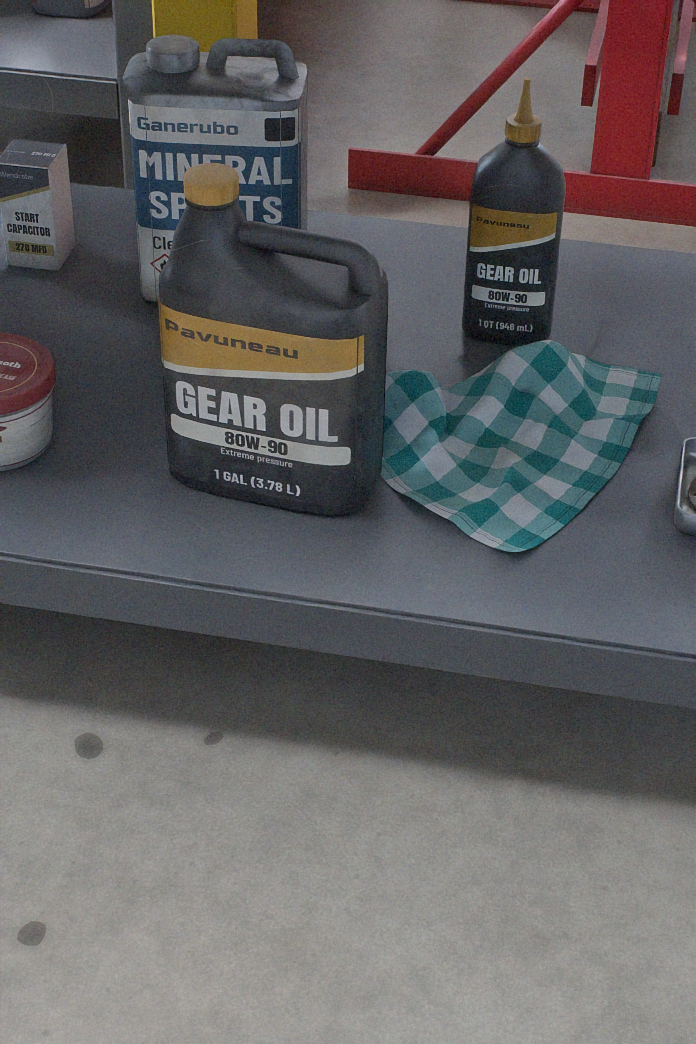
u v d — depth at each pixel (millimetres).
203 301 1410
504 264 1680
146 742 1571
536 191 1630
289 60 1663
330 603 1426
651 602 1429
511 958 1387
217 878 1447
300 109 1654
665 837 1491
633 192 2357
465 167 2386
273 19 2927
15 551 1467
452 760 1560
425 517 1514
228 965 1376
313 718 1599
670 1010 1350
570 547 1485
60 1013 1338
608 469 1573
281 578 1445
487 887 1444
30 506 1517
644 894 1441
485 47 2848
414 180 2413
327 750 1567
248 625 1454
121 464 1569
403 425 1587
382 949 1392
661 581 1451
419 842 1482
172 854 1466
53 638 1680
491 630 1405
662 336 1760
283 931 1404
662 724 1601
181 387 1472
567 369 1631
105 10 2420
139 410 1638
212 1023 1333
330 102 2668
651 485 1558
